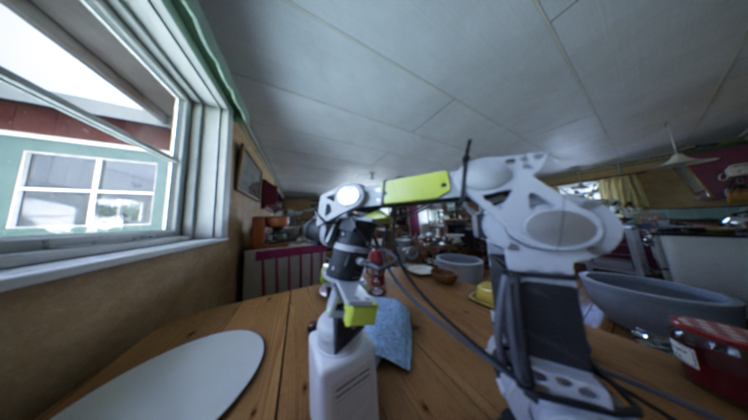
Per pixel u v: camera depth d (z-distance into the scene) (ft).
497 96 3.121
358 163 6.460
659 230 4.525
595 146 5.616
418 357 0.850
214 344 0.965
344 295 0.459
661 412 0.366
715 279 3.500
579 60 2.447
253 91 2.803
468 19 1.893
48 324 0.769
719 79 2.899
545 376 0.345
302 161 6.047
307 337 1.028
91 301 0.929
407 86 2.813
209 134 2.371
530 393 0.328
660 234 4.008
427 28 1.968
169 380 0.747
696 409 0.354
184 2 1.275
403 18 1.862
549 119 3.934
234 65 2.339
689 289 3.073
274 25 1.885
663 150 6.213
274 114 3.408
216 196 2.328
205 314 1.345
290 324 1.167
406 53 2.255
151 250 1.236
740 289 3.305
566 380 0.330
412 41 2.106
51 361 0.778
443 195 0.494
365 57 2.290
